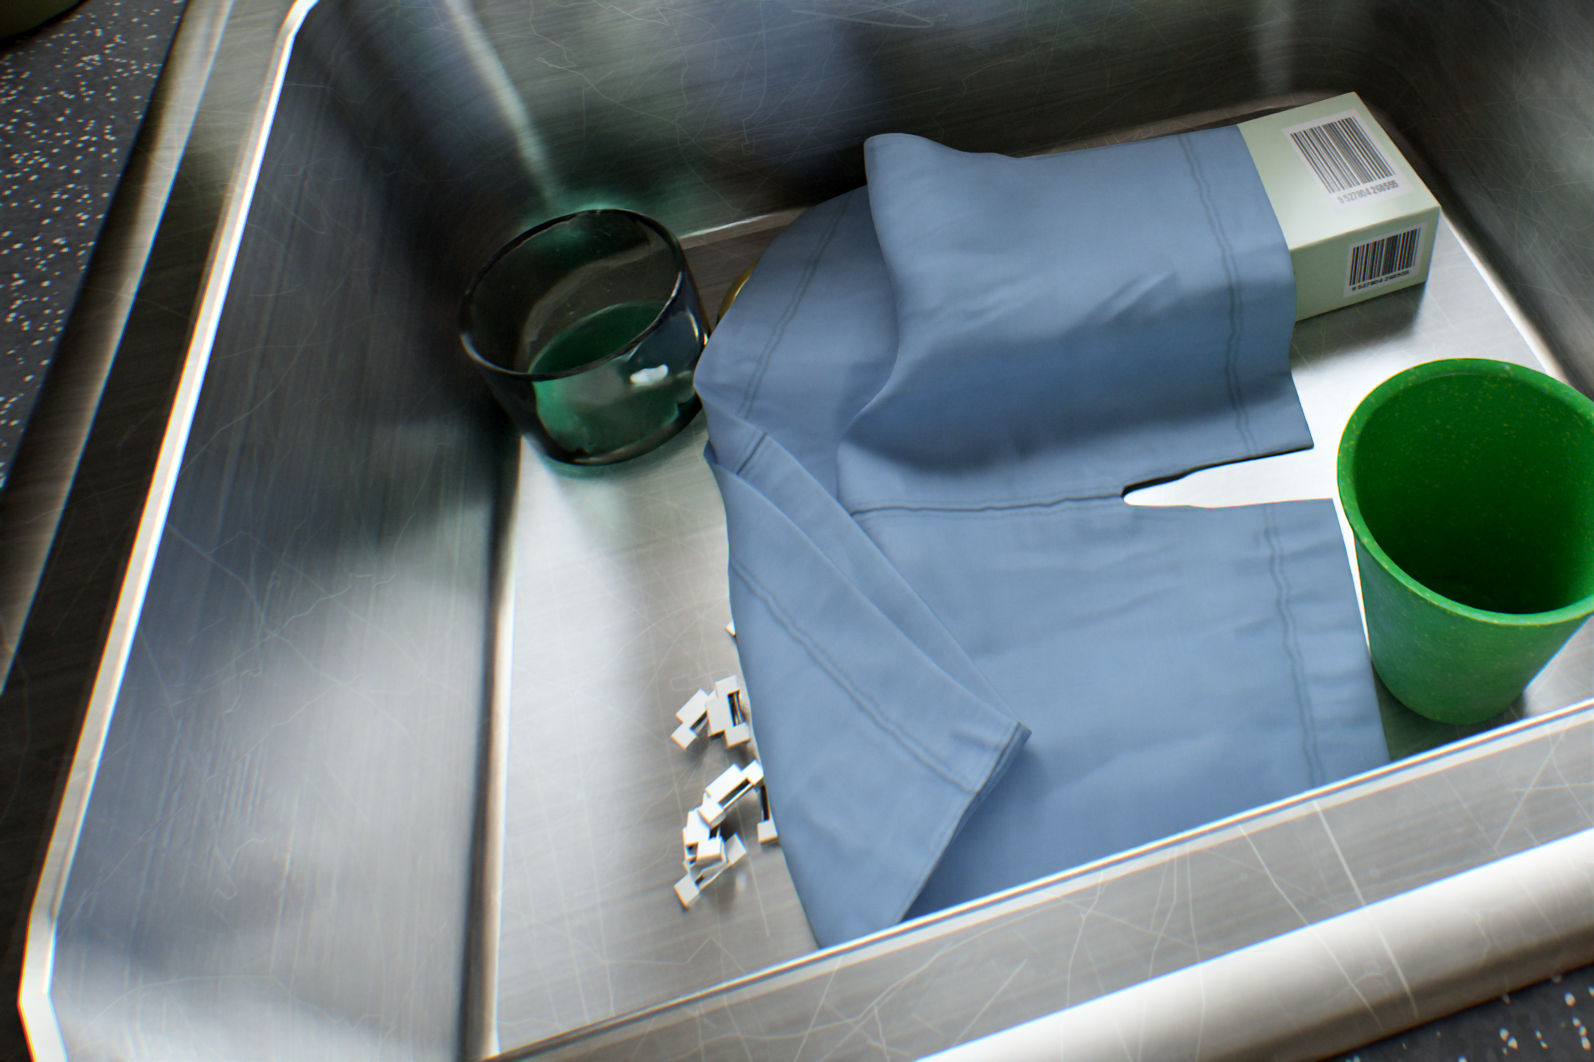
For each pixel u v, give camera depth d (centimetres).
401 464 43.0
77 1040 23.4
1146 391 51.2
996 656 43.6
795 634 43.2
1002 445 49.9
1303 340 53.2
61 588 29.1
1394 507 41.8
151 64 43.4
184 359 33.7
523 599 47.1
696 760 42.5
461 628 43.8
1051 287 49.5
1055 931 22.9
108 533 30.1
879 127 58.8
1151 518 47.6
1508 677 37.5
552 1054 22.1
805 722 41.0
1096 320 48.9
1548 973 22.1
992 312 48.5
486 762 42.6
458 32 50.5
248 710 31.7
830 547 45.4
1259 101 63.6
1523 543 41.8
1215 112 63.2
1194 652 43.4
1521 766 24.4
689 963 38.3
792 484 46.9
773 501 46.6
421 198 50.5
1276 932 22.7
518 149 54.2
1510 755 24.6
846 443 49.3
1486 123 53.6
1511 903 22.6
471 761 41.9
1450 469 41.6
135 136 40.3
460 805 40.4
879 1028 22.0
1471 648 35.6
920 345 48.0
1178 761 40.5
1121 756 40.7
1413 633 36.8
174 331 34.4
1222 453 49.4
